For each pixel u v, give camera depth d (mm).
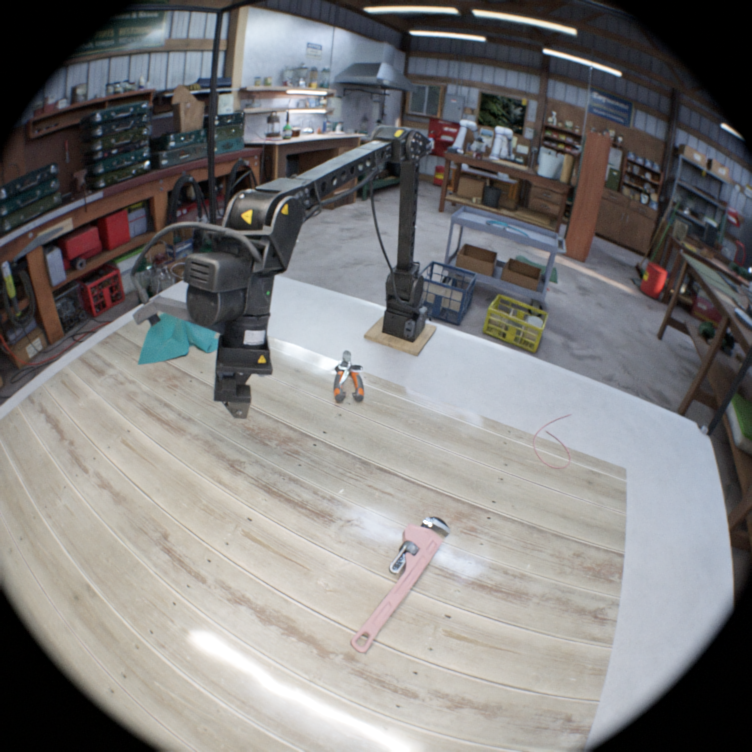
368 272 3293
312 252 3574
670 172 4752
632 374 2462
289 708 369
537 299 2818
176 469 679
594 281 3898
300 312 1180
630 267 4735
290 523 626
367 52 4598
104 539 521
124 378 863
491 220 2990
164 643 408
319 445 775
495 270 3177
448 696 399
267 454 742
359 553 595
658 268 3655
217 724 323
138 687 332
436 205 5585
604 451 810
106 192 2122
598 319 3109
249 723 337
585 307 3271
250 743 310
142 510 590
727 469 1691
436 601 531
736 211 4213
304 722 354
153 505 604
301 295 1267
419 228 4480
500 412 899
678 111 3931
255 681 395
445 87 6061
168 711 317
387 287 994
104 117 1821
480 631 487
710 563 522
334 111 4950
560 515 667
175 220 2845
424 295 2905
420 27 5522
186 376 898
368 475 727
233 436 767
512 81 5444
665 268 4000
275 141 3442
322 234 4012
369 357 1027
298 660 435
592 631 464
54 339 2142
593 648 437
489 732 344
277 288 1297
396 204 5359
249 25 2871
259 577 537
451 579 564
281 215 399
